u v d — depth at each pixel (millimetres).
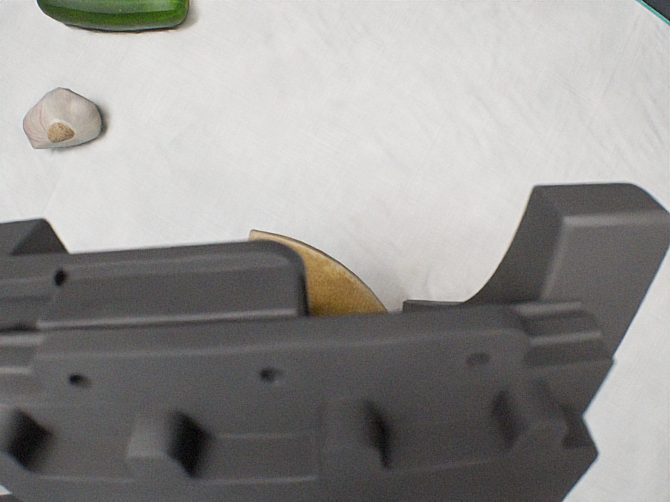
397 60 386
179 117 385
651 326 399
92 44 381
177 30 382
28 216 386
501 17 385
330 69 385
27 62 380
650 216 55
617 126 390
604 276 61
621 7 386
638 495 406
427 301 139
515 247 70
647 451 404
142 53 382
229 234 390
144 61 382
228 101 385
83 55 381
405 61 386
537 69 387
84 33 380
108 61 382
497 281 79
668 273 397
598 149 391
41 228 59
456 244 393
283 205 390
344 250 392
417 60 386
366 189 390
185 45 382
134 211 388
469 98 388
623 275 61
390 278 393
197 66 383
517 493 51
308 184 389
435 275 394
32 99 382
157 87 384
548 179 392
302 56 384
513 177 391
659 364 400
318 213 390
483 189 391
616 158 392
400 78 386
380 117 388
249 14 382
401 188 390
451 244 393
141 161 386
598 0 385
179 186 388
